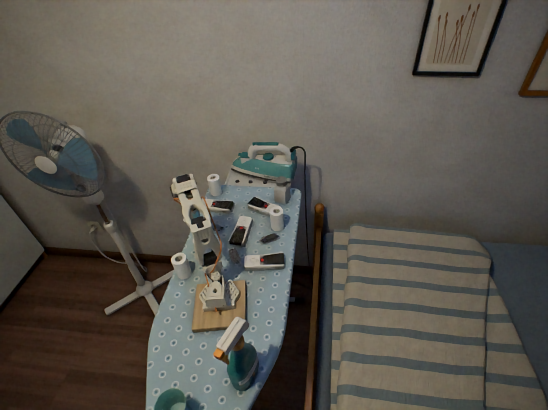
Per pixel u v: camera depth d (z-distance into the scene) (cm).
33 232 217.4
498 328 126.9
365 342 122.0
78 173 127.7
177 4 116.3
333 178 158.8
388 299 134.1
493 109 127.7
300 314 190.3
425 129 136.5
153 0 116.4
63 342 184.1
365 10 110.7
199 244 85.2
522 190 150.7
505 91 122.7
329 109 135.6
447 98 127.0
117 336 185.3
